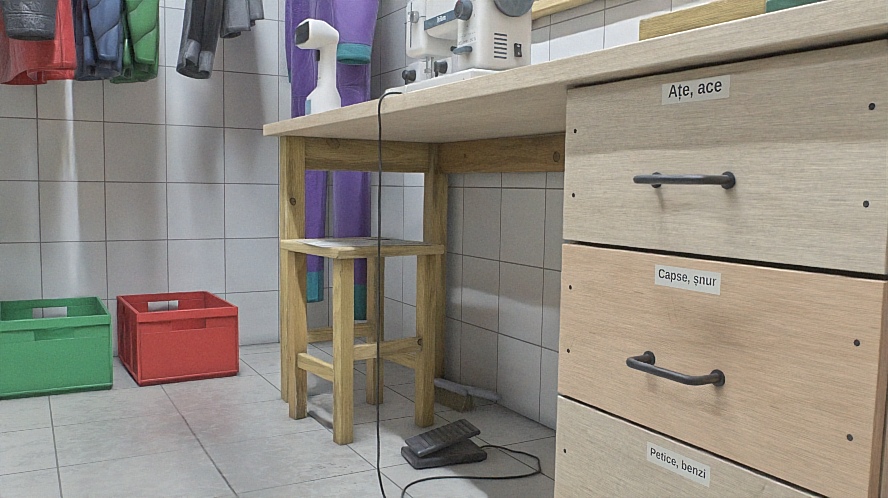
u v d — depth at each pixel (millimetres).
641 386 853
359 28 2225
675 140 798
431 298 1867
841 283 638
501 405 2087
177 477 1533
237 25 2258
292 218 2038
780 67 684
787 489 690
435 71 2201
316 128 1749
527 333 1970
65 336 2450
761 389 712
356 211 2324
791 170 677
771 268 700
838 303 641
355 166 2136
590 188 919
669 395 816
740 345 732
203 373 2303
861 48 616
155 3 2021
